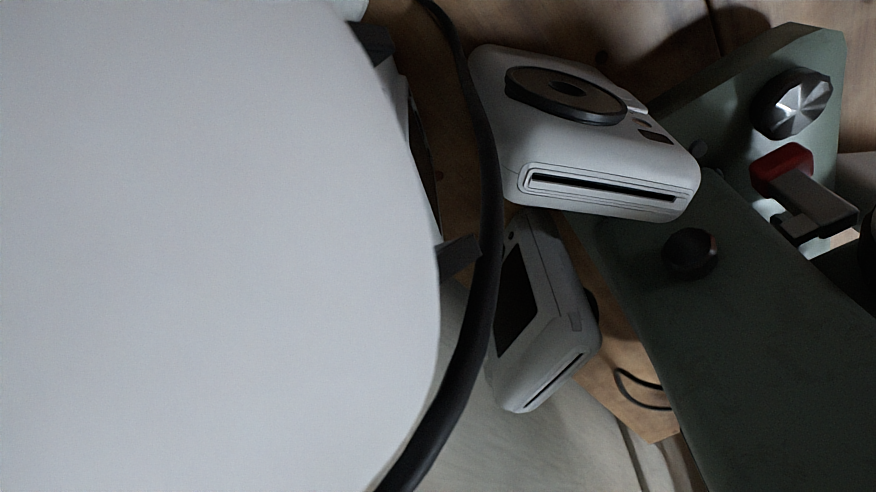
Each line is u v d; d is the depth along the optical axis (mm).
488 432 280
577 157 130
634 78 228
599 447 465
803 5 203
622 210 146
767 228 171
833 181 240
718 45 219
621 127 143
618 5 199
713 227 187
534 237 259
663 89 233
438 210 195
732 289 165
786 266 155
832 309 136
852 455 113
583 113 133
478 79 181
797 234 169
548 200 141
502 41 211
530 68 163
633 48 216
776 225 224
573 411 453
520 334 231
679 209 146
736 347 151
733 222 181
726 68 197
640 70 225
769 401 133
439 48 211
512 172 135
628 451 569
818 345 133
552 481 320
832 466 114
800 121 189
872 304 151
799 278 149
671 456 872
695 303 173
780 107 183
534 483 294
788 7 203
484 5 197
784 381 134
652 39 212
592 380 469
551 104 134
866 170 248
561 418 411
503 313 257
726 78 193
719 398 145
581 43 213
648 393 509
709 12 206
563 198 141
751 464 126
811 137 211
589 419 488
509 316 249
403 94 183
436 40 208
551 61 200
